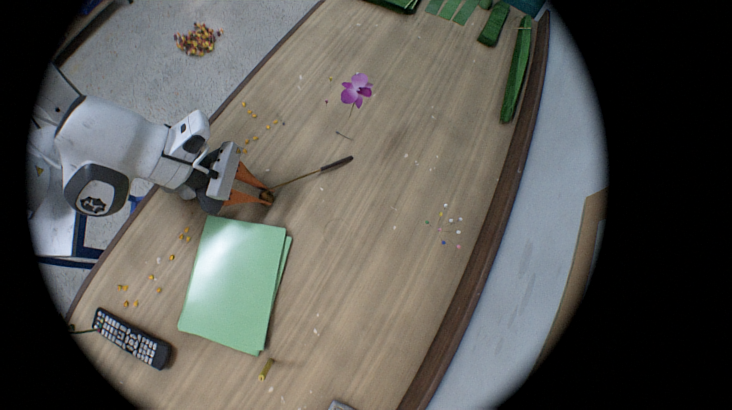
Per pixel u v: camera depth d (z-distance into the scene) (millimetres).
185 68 1788
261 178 571
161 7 2059
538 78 594
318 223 535
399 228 530
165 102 1686
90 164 300
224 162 384
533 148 503
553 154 420
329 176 571
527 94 624
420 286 490
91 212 332
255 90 655
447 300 479
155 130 346
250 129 615
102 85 1764
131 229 533
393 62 684
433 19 748
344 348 454
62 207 528
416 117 622
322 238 525
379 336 460
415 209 543
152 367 437
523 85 661
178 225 536
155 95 1710
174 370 437
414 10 762
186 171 372
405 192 557
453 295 482
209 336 445
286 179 570
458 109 630
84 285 488
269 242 505
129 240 525
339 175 572
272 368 442
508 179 517
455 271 498
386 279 496
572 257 269
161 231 532
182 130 364
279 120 623
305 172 575
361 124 617
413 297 483
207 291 473
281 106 637
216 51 1838
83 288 486
